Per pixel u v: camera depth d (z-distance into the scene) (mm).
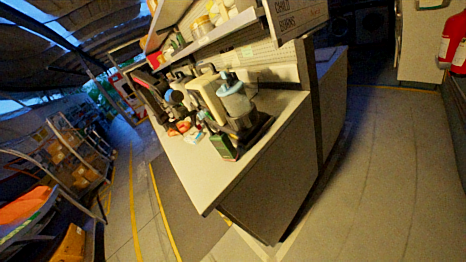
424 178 765
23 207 769
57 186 1032
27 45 1801
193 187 446
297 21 470
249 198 500
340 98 1106
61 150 1683
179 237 1116
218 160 512
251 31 745
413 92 1427
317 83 718
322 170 1146
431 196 652
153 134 3392
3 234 631
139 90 708
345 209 885
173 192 1590
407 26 1186
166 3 731
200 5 880
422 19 1018
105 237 1284
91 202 1953
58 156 1579
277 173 605
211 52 1152
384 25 2421
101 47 4987
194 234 1105
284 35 434
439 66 899
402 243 566
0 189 1751
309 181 955
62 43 2123
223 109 574
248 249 901
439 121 996
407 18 1138
